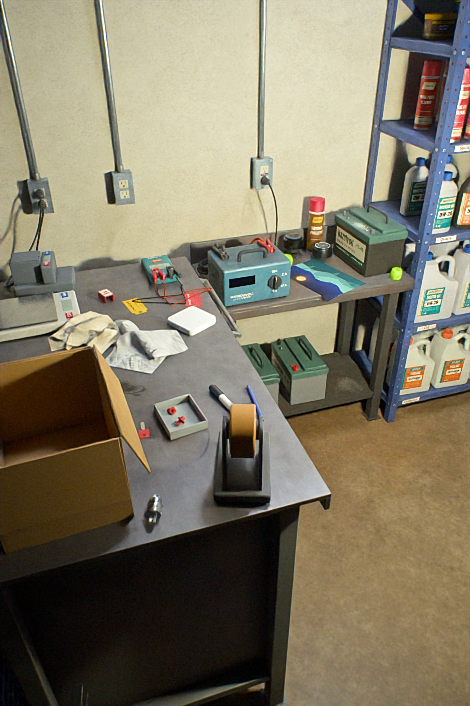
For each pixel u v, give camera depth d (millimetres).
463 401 2717
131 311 1681
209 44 1925
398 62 2166
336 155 2296
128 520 1023
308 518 2133
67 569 1006
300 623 1783
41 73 1816
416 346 2483
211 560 1196
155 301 1735
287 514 1113
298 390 2420
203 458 1156
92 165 2019
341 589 1881
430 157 2439
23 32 1742
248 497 1040
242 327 2618
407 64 2182
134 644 1277
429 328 2349
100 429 1229
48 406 1185
